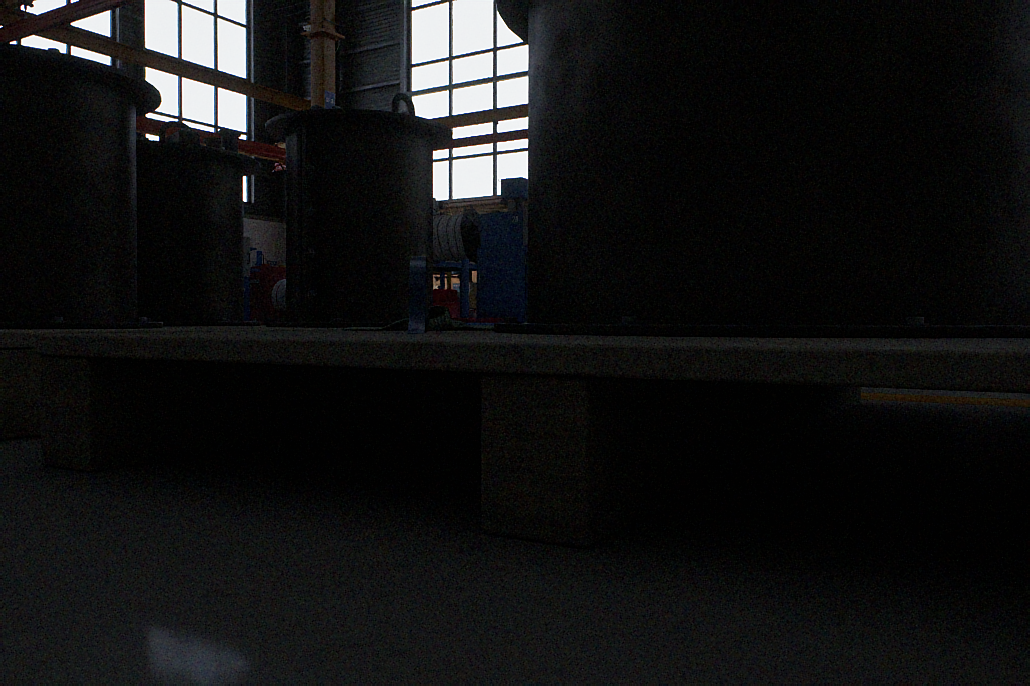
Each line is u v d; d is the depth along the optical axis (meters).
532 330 0.969
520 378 0.594
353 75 23.058
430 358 0.627
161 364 0.921
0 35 10.551
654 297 0.890
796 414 1.121
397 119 1.815
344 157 1.814
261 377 1.044
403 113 1.807
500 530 0.604
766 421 0.984
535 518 0.589
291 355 0.700
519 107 16.133
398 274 1.858
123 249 1.504
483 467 0.610
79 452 0.858
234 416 1.009
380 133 1.829
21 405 1.100
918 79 0.821
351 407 1.187
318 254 1.831
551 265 1.021
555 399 0.579
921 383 0.460
